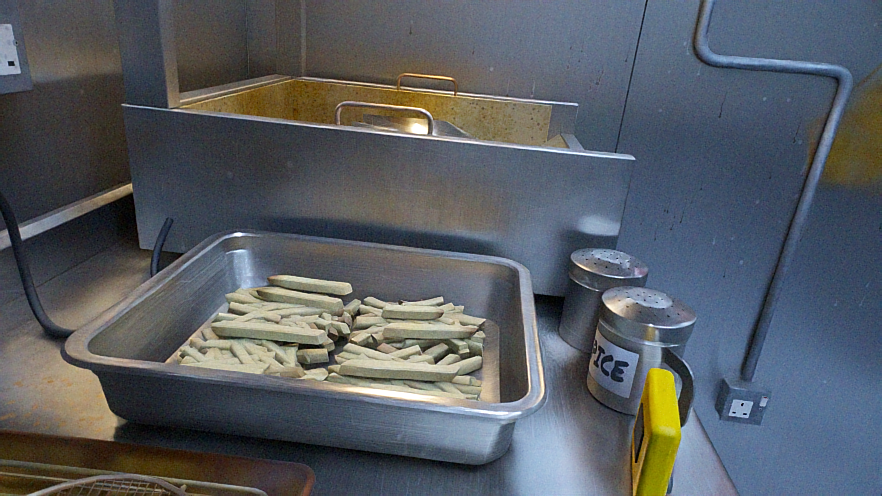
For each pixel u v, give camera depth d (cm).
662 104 107.5
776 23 101.2
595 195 59.6
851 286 117.0
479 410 35.6
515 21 104.5
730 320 121.8
